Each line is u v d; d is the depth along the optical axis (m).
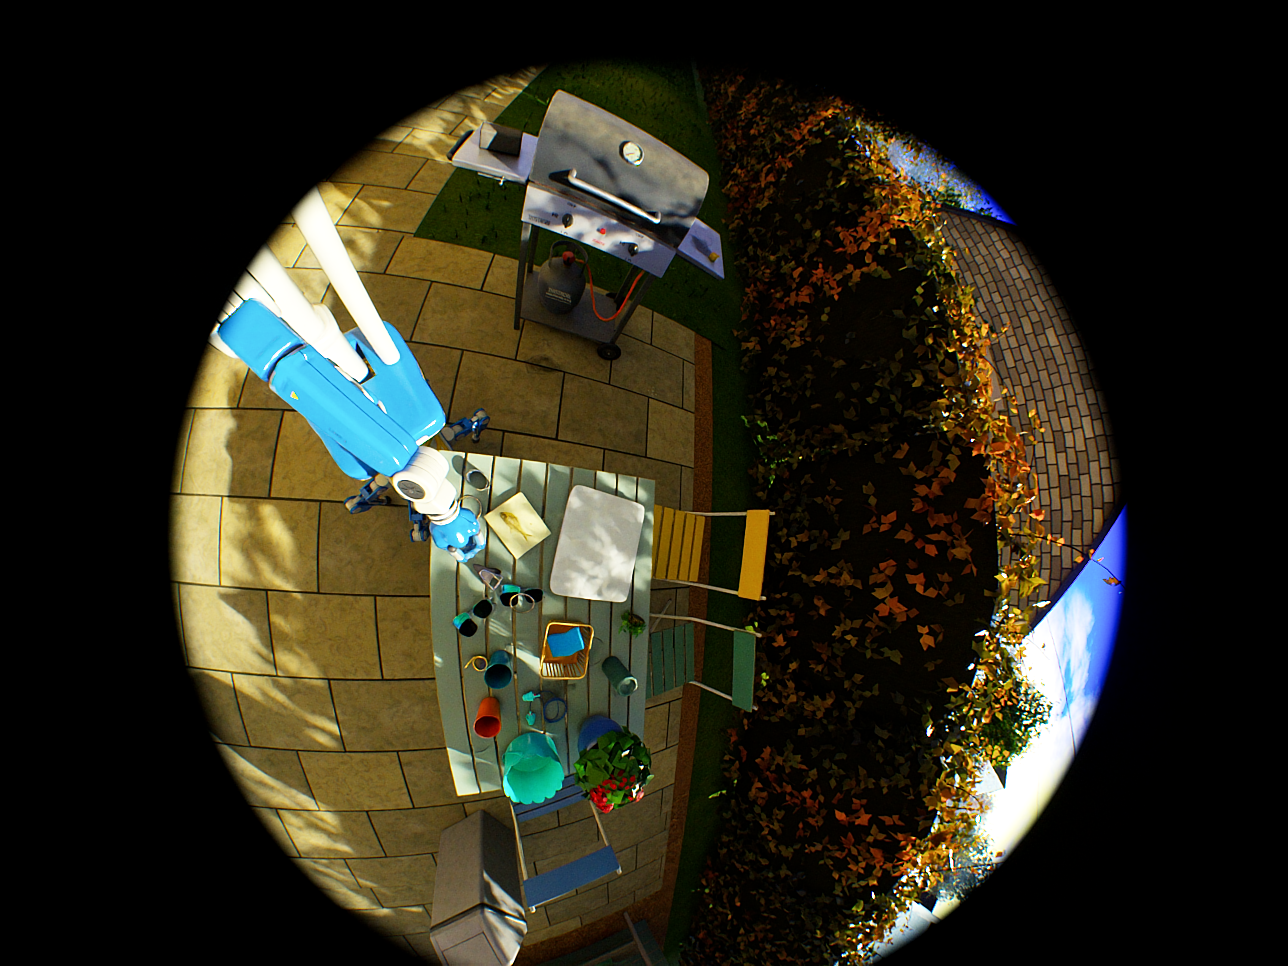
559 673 0.756
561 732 0.752
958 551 0.857
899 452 1.130
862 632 1.345
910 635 1.103
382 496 1.001
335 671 0.851
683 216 0.683
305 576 0.804
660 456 1.775
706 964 1.583
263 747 0.573
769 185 1.569
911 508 1.141
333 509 0.878
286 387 0.166
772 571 1.986
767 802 1.689
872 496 1.252
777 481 2.012
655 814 1.776
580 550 0.758
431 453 0.345
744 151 1.924
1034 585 0.611
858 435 1.347
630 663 0.879
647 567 0.910
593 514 0.778
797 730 1.632
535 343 1.344
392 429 0.287
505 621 0.683
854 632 1.387
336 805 0.727
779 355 1.916
